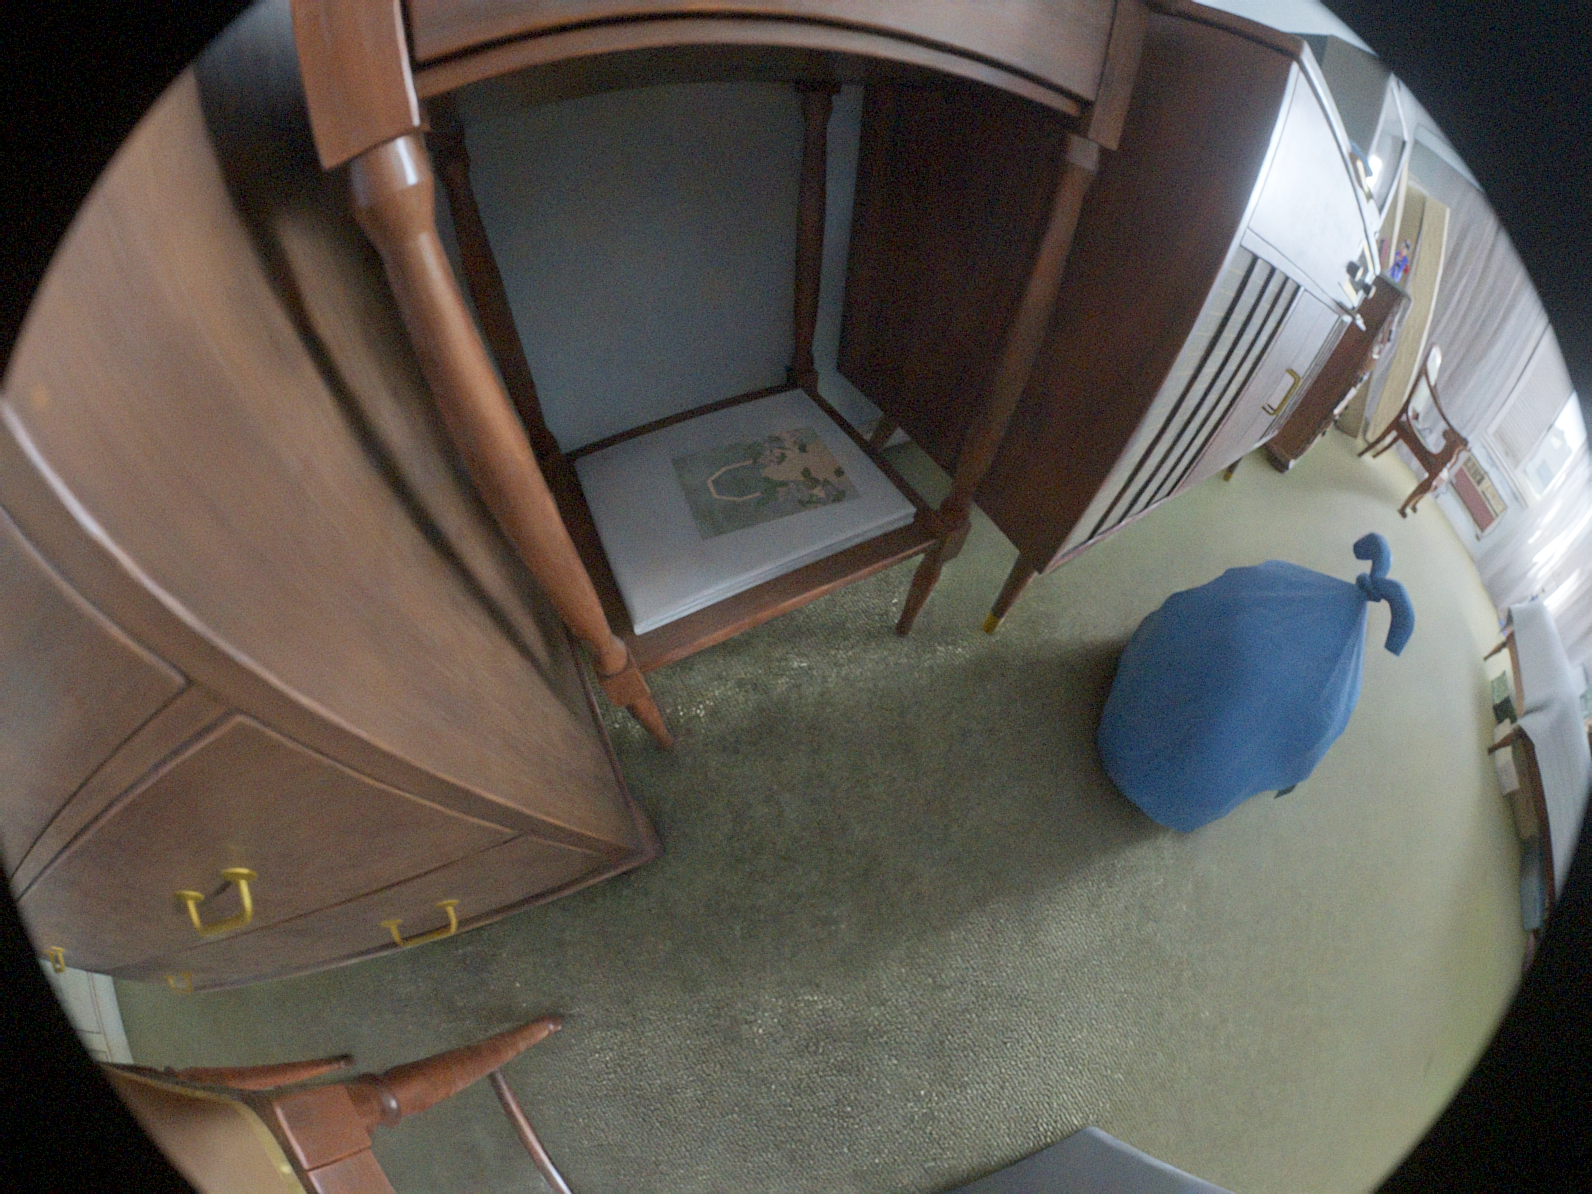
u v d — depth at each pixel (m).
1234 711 0.366
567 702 0.420
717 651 0.657
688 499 0.479
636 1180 0.294
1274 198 0.126
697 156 0.346
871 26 0.086
